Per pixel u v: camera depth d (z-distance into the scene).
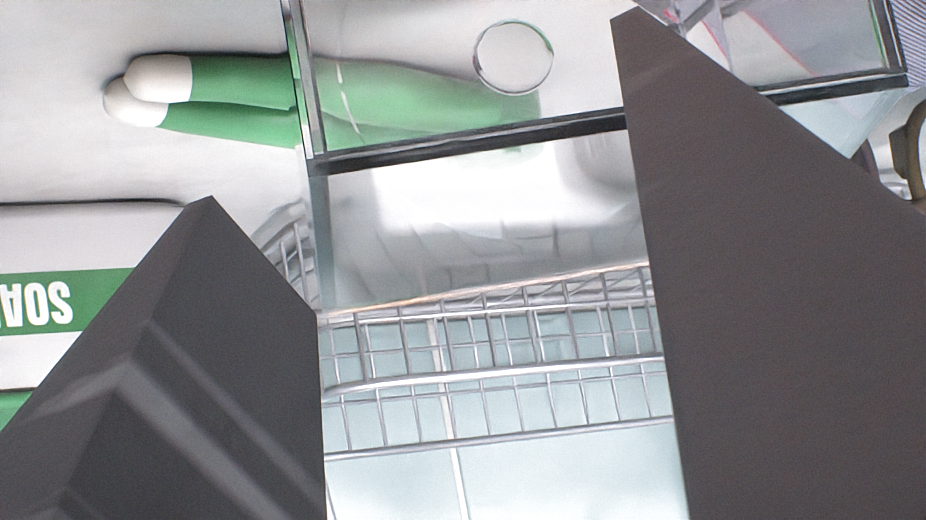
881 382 0.054
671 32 0.080
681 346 0.061
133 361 0.082
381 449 0.590
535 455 0.650
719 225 0.066
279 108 0.388
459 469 0.636
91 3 0.345
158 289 0.086
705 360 0.060
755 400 0.057
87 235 0.453
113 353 0.083
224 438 0.087
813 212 0.063
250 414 0.090
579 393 0.666
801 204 0.064
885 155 0.559
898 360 0.055
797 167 0.066
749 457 0.055
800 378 0.057
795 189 0.065
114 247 0.455
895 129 0.496
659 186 0.070
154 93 0.372
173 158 0.442
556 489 0.649
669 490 0.670
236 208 0.492
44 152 0.421
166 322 0.085
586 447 0.660
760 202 0.066
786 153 0.067
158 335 0.085
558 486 0.650
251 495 0.088
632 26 0.083
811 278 0.060
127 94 0.379
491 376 0.488
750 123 0.070
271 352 0.093
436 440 0.634
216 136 0.399
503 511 0.637
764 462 0.054
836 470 0.052
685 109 0.074
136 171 0.446
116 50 0.369
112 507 0.078
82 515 0.076
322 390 0.475
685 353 0.061
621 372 0.676
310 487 0.093
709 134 0.071
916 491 0.050
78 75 0.379
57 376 0.084
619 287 0.638
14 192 0.444
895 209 0.061
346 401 0.591
